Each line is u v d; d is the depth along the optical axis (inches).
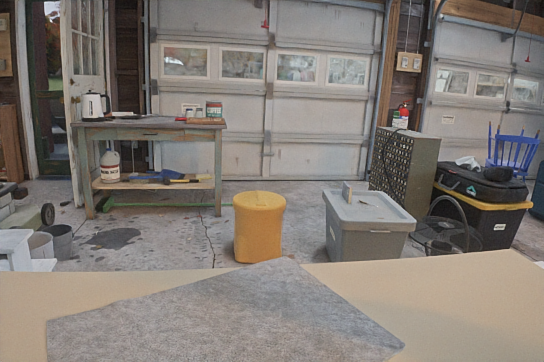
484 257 21.58
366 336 13.99
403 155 104.48
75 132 106.41
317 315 15.24
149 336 13.29
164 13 129.59
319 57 145.67
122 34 132.73
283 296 16.56
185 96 140.23
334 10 141.24
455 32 153.84
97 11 120.87
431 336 14.18
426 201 105.47
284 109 149.52
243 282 17.56
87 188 100.19
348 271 19.42
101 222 101.54
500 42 159.67
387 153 114.13
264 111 148.16
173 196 128.52
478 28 155.42
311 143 156.44
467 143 170.82
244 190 140.30
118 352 12.26
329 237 86.69
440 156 171.41
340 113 154.86
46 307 14.47
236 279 17.80
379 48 148.11
